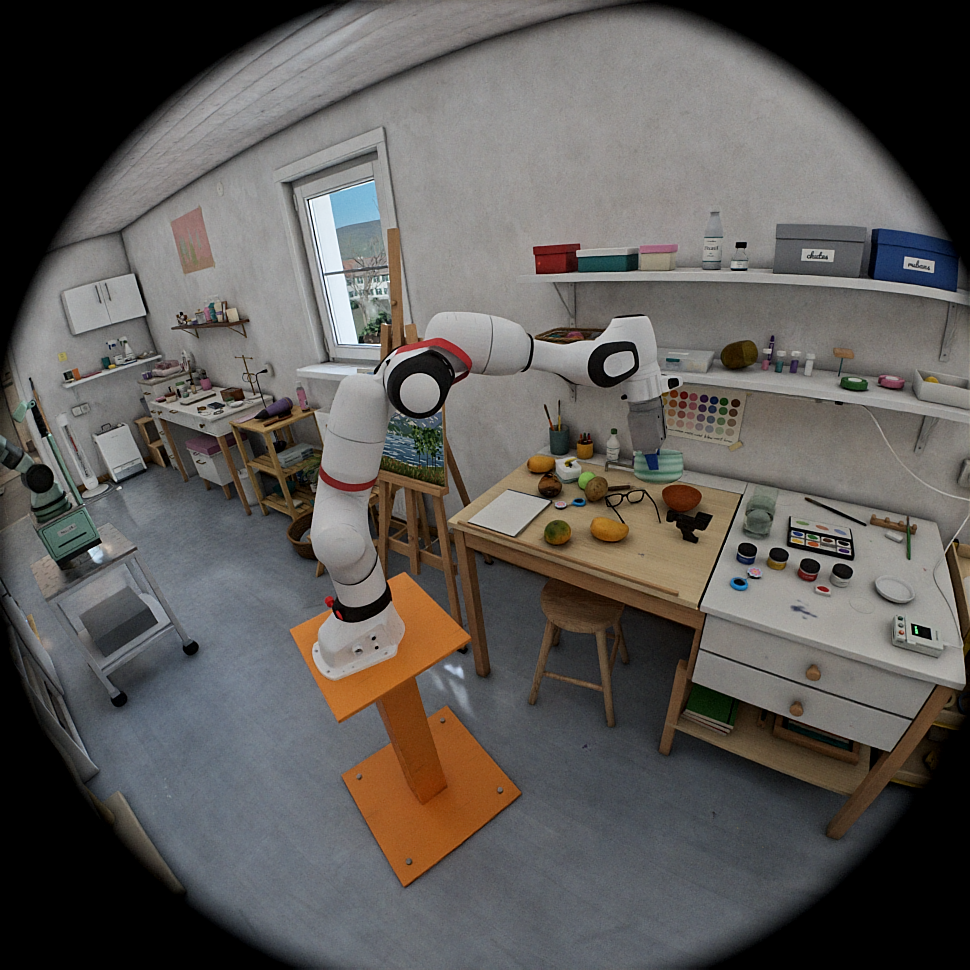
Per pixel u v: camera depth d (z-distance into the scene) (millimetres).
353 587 940
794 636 941
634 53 1131
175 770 1502
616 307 1536
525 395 1921
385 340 1646
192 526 3124
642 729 1563
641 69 1146
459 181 1642
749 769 1381
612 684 1744
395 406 765
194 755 1562
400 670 983
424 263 1910
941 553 1093
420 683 1825
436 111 1553
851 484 1341
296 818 1359
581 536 1333
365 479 855
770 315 1276
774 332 1290
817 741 1221
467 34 1268
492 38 1314
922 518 1248
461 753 1533
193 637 2131
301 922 1076
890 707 880
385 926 1078
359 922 1086
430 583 2376
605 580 1211
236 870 1199
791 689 1017
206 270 2986
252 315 2877
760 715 1352
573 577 1276
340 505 864
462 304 1896
